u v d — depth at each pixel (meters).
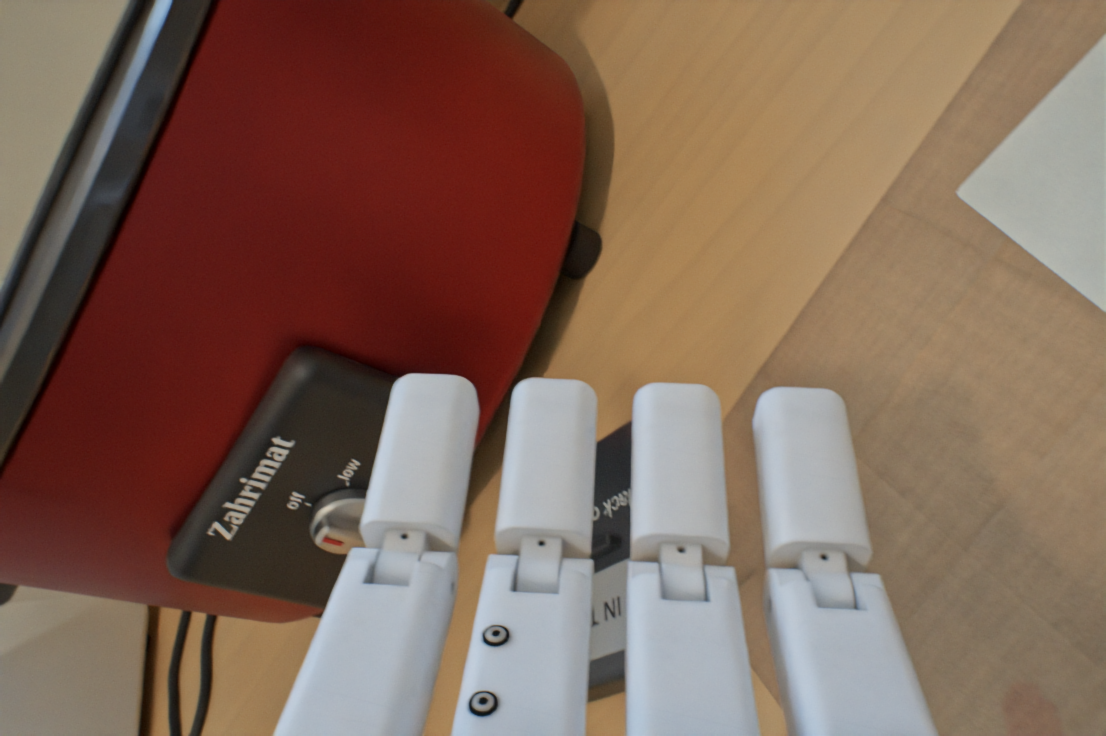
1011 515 0.191
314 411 0.294
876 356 0.232
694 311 0.301
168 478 0.305
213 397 0.292
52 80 0.508
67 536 0.316
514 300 0.330
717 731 0.097
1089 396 0.186
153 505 0.312
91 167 0.249
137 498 0.308
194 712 0.537
